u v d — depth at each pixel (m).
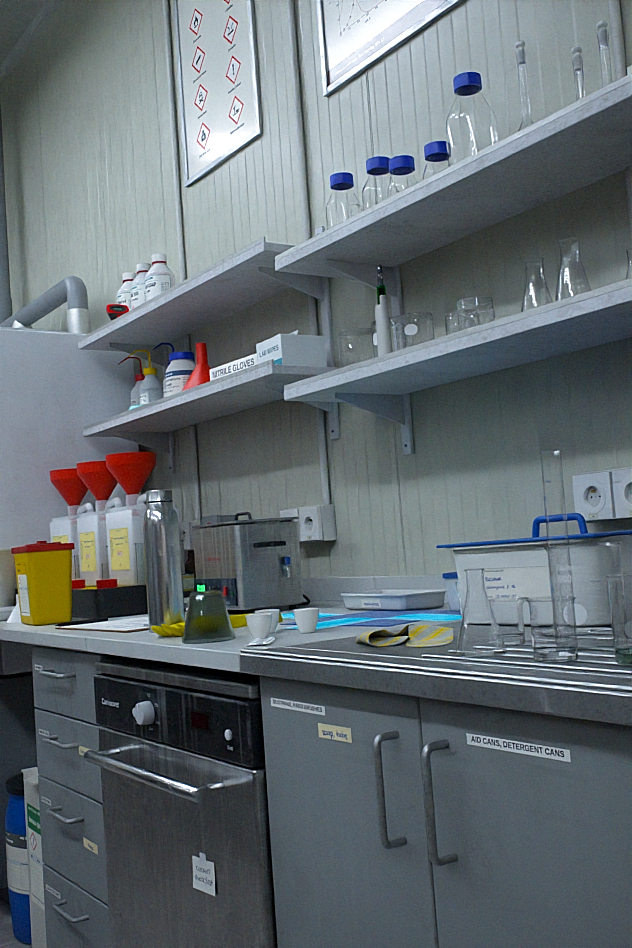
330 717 1.332
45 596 2.390
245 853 1.490
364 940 1.279
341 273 2.332
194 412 2.849
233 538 2.249
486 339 1.719
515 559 1.546
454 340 1.785
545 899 1.023
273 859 1.457
